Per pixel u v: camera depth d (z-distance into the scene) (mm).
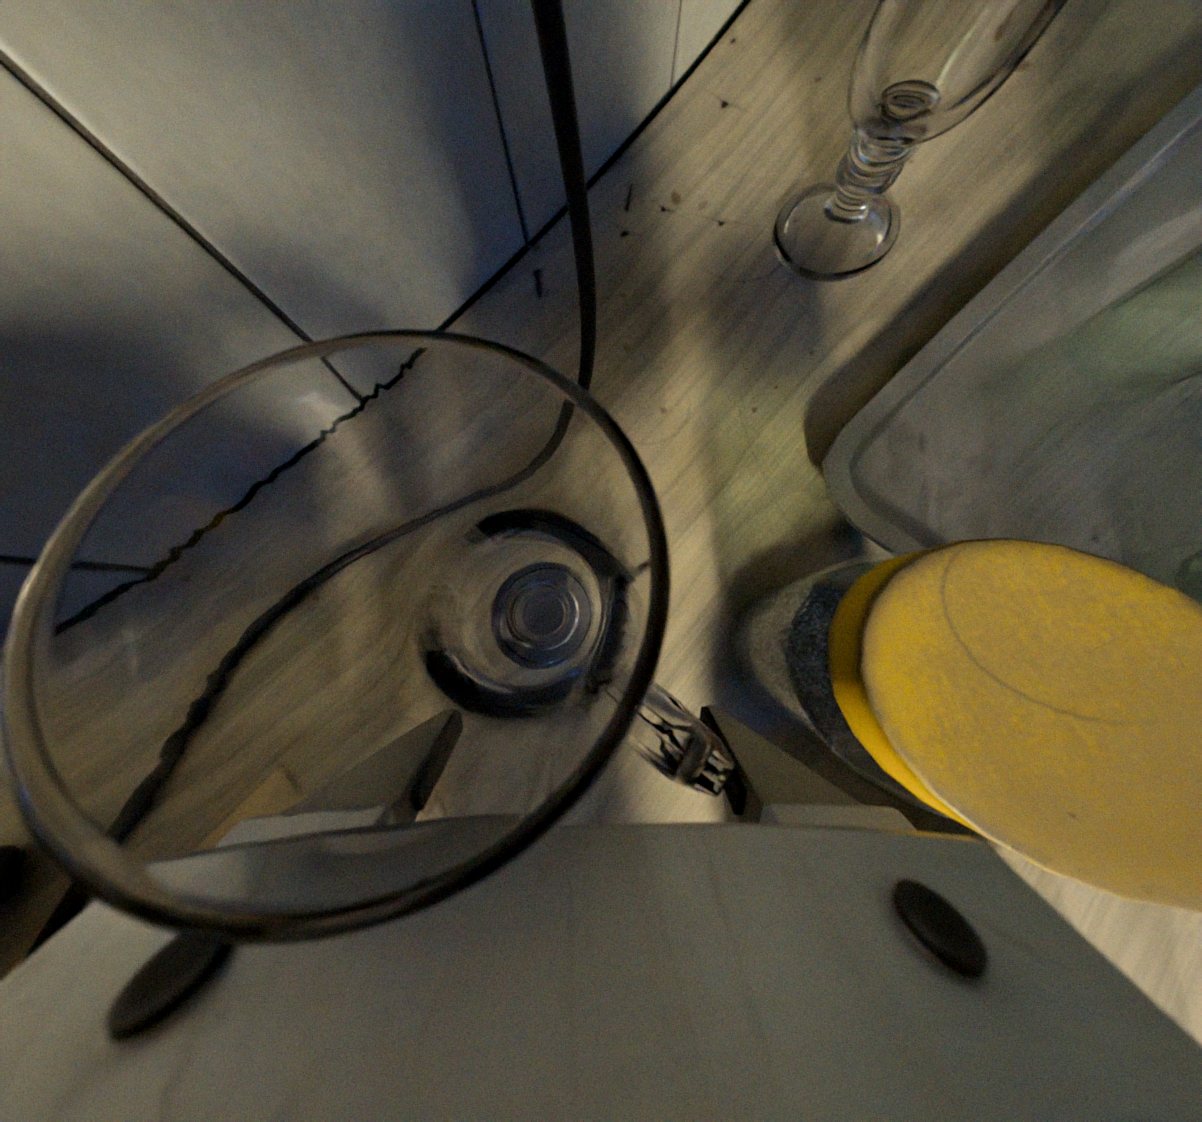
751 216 245
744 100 264
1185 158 229
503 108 194
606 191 254
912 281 228
